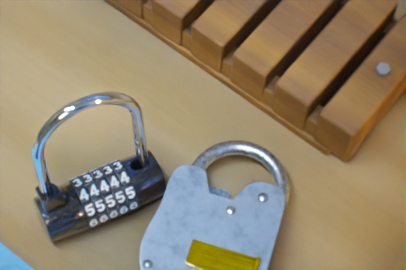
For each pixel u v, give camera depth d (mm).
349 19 699
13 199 687
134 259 669
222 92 721
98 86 723
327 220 681
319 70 683
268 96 699
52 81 725
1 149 702
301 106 677
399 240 676
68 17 747
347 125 666
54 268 666
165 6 704
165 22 716
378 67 681
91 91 721
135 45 737
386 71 680
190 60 730
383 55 688
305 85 678
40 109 715
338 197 688
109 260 669
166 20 713
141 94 720
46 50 735
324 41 692
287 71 682
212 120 712
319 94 677
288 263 669
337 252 672
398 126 711
